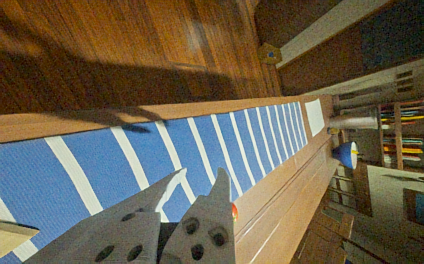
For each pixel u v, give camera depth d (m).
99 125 0.128
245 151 0.263
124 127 0.139
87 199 0.119
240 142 0.255
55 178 0.108
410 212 1.355
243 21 1.590
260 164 0.293
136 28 0.857
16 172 0.096
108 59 0.758
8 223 0.094
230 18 1.443
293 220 0.388
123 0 0.820
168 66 0.978
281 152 0.357
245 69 1.566
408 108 1.052
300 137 0.450
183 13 1.080
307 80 1.771
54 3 0.639
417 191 1.255
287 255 0.354
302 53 1.661
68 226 0.111
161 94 0.936
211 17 1.270
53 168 0.107
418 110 1.078
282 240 0.341
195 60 1.131
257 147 0.290
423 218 1.293
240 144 0.255
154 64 0.917
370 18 1.133
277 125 0.352
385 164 1.340
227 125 0.234
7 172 0.094
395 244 1.595
